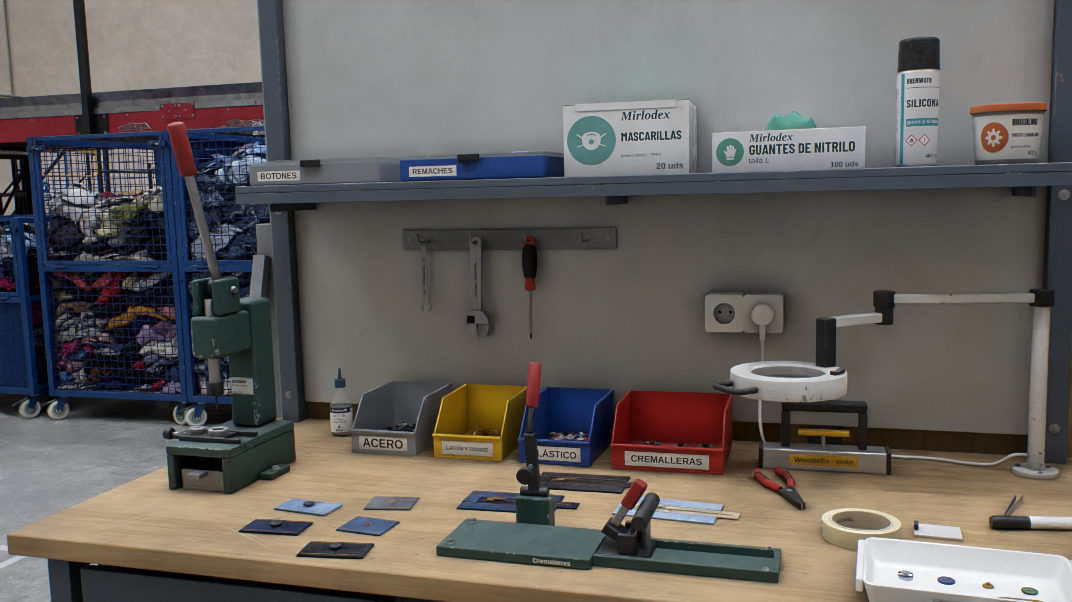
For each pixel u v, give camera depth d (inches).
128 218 225.27
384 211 75.84
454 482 61.87
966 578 44.69
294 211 78.19
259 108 269.96
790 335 67.82
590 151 63.86
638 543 48.98
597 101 69.80
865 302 66.07
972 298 59.70
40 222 231.30
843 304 66.51
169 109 278.36
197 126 276.55
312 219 77.80
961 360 64.73
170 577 52.89
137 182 530.22
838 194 65.72
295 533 52.86
